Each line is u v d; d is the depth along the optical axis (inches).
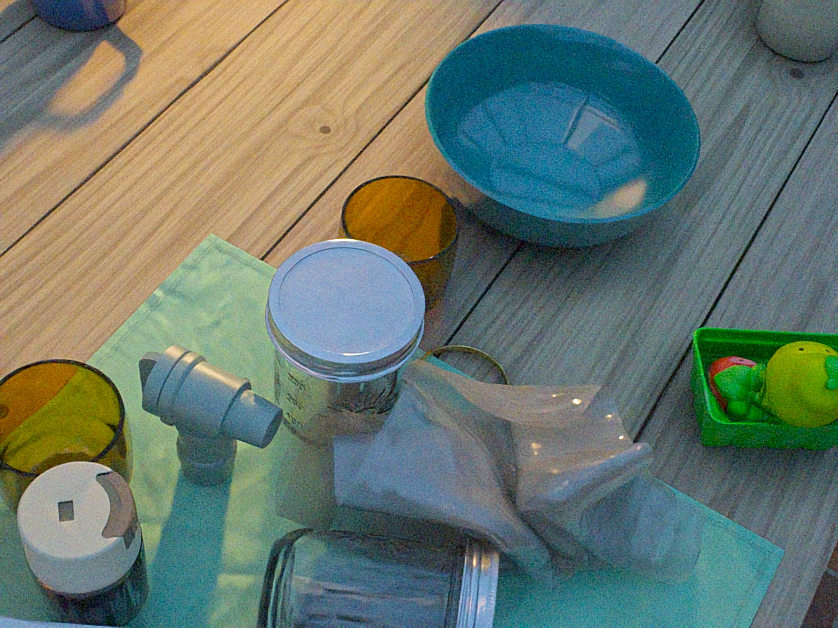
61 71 36.65
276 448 30.09
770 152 38.59
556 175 36.43
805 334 31.93
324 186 35.35
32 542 23.39
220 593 27.73
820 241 36.61
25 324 31.28
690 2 42.48
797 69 41.12
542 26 36.17
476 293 33.77
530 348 32.91
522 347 32.89
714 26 41.88
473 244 34.79
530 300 33.87
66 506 24.00
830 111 40.10
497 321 33.29
